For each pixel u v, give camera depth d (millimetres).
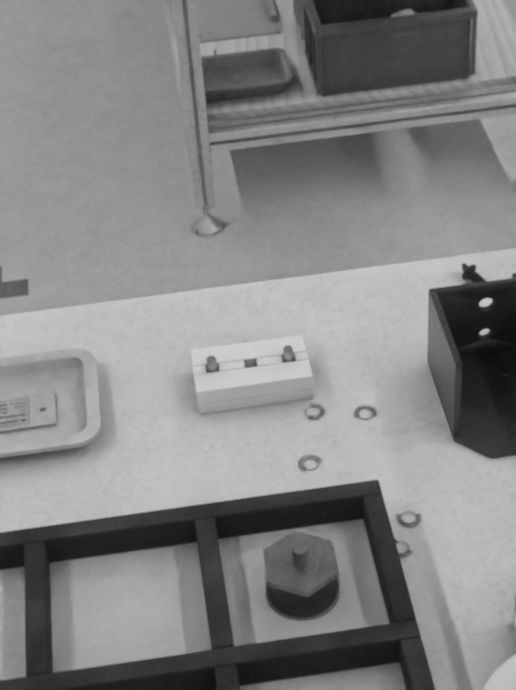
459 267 1242
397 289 1225
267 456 1086
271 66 2798
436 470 1064
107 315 1222
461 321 1125
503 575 986
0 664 930
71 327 1213
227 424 1114
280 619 943
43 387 1155
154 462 1088
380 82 2710
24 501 1066
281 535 998
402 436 1093
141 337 1198
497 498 1040
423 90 2719
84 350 1166
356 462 1075
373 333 1184
